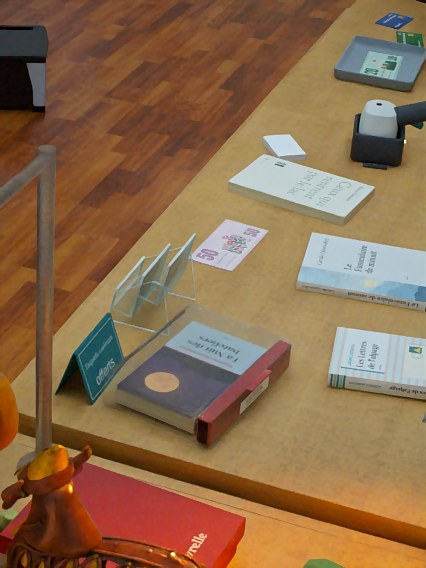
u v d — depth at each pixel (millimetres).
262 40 5286
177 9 5521
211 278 1903
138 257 1938
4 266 3687
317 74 2576
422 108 2229
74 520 1161
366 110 2240
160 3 5569
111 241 3847
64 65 4927
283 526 1498
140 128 4506
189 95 4770
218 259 1945
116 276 1889
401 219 2096
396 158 2242
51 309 1435
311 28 5445
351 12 2895
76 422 1598
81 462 1175
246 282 1900
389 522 1493
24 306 3523
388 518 1492
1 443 1318
